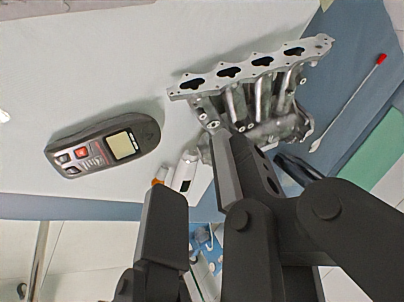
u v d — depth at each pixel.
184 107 0.319
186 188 0.369
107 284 1.637
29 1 0.182
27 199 0.290
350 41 0.402
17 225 1.040
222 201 0.059
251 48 0.315
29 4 0.183
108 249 1.427
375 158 0.794
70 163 0.259
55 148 0.245
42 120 0.244
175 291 0.076
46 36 0.207
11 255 1.116
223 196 0.060
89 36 0.222
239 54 0.312
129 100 0.277
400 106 0.662
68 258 1.310
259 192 0.056
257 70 0.278
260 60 0.297
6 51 0.199
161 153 0.346
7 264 1.135
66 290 1.464
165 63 0.272
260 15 0.293
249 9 0.282
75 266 1.375
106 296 1.721
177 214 0.099
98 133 0.254
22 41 0.201
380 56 0.465
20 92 0.221
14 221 1.022
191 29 0.264
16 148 0.248
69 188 0.306
